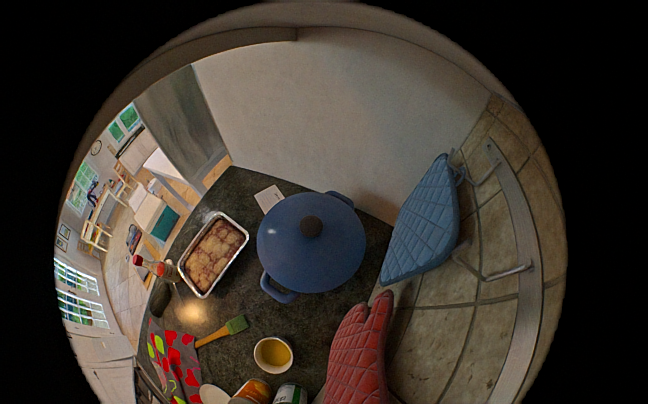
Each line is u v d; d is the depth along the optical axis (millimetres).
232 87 194
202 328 349
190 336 335
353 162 310
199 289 357
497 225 69
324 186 433
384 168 282
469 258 103
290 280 284
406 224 228
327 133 267
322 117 235
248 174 501
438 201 139
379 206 395
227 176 504
